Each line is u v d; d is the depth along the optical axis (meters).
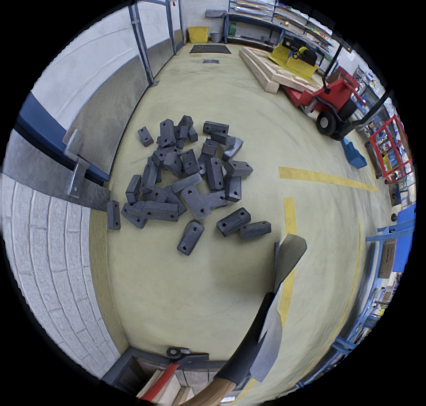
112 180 0.501
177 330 0.352
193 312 0.381
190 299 0.396
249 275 0.420
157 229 0.457
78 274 0.235
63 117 0.153
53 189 0.176
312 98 0.475
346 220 0.464
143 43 0.321
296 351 0.255
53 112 0.100
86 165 0.301
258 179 0.506
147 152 0.532
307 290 0.389
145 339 0.320
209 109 0.599
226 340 0.339
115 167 0.516
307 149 0.558
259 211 0.476
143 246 0.440
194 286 0.410
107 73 0.249
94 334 0.147
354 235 0.440
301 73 0.593
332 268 0.405
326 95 0.391
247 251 0.442
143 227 0.456
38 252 0.090
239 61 0.857
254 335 0.127
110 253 0.426
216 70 0.750
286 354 0.261
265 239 0.452
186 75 0.720
